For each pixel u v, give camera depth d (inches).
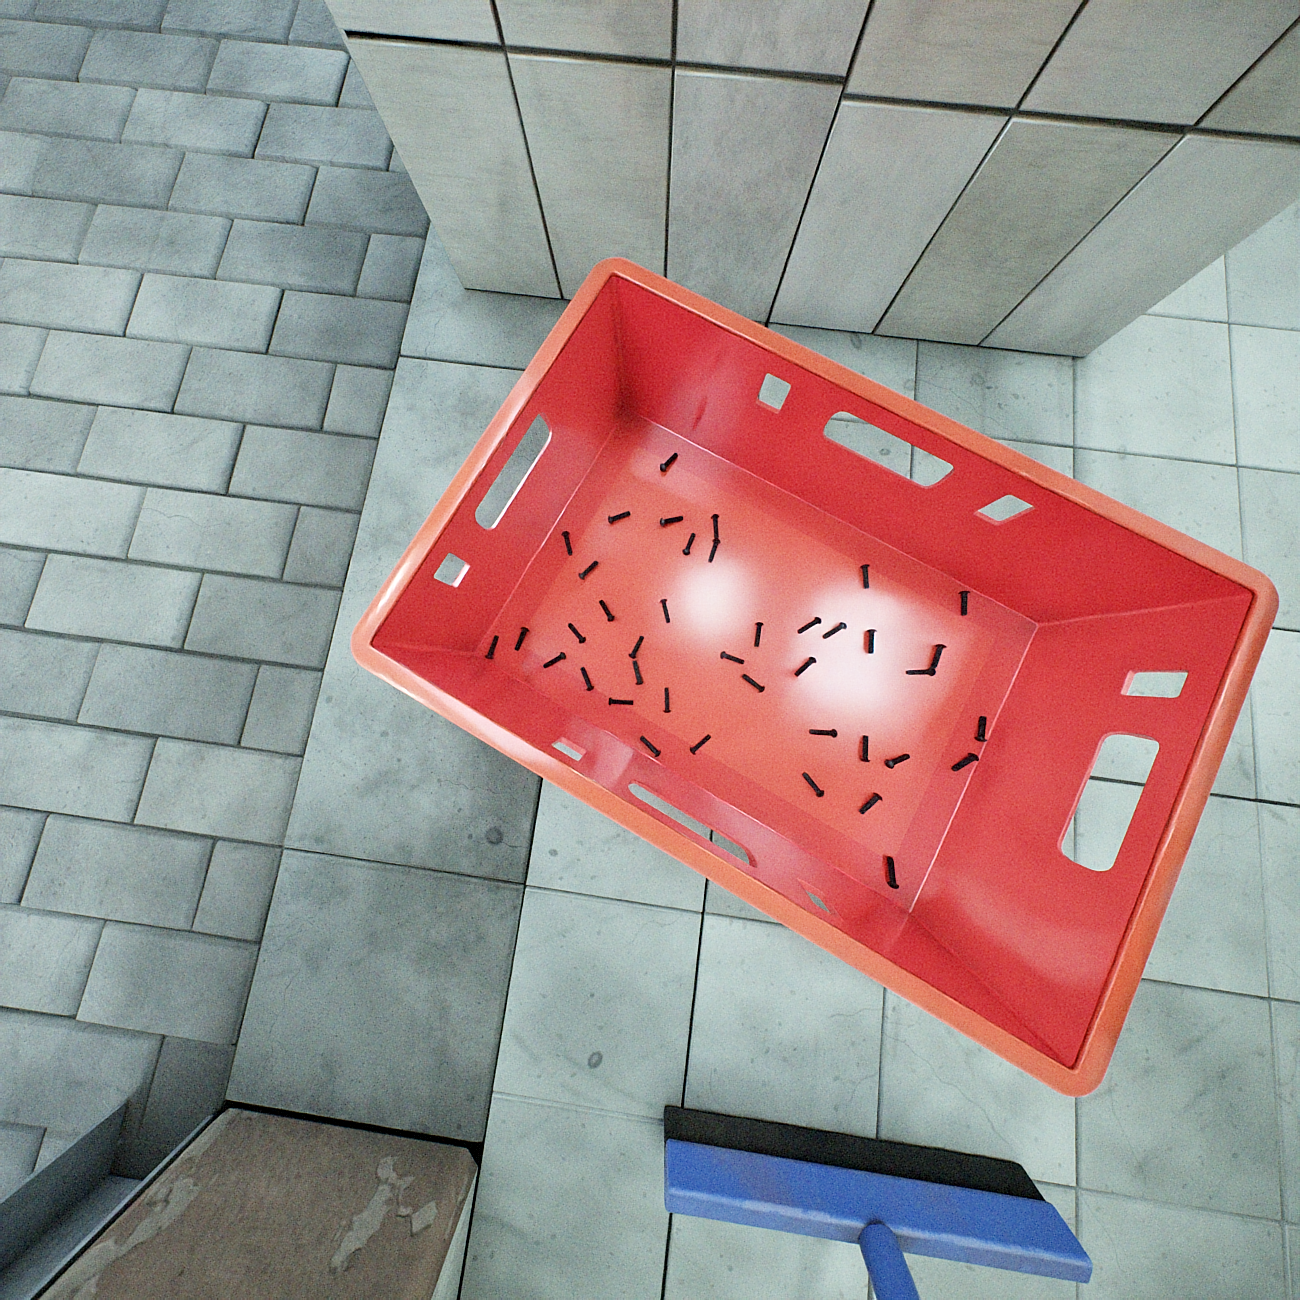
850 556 13.72
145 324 15.38
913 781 12.75
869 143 9.86
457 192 12.12
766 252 12.60
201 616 13.85
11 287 15.64
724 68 9.08
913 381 14.72
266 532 14.20
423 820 12.87
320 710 13.36
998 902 10.15
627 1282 11.22
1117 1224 11.30
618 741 12.75
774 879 8.57
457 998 12.19
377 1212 10.10
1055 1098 11.72
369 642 8.66
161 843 12.88
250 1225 9.60
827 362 9.41
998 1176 11.06
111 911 12.62
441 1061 11.98
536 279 14.54
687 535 13.88
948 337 14.60
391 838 12.81
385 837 12.82
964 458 9.42
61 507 14.40
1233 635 8.67
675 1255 11.30
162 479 14.51
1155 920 7.79
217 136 16.48
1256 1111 11.62
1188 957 12.16
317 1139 11.40
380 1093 11.88
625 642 13.41
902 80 8.81
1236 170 9.47
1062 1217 11.33
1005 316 13.72
